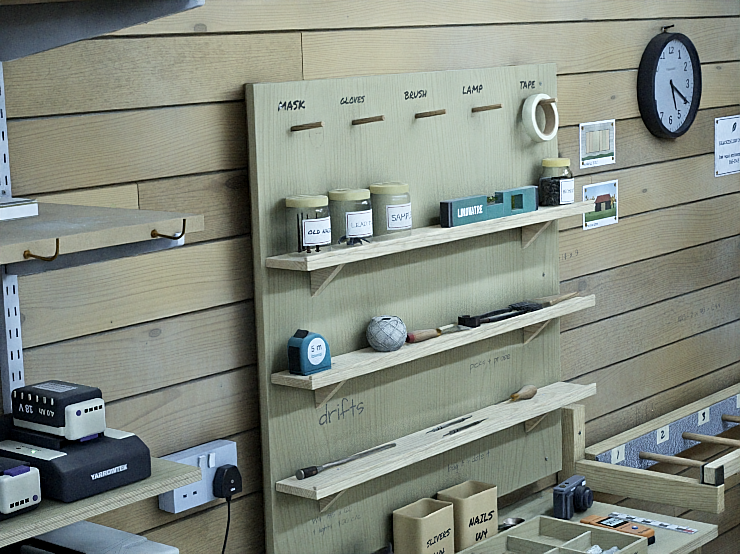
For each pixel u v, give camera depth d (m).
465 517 2.953
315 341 2.605
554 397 3.147
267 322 2.604
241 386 2.658
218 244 2.589
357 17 2.820
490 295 3.103
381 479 2.875
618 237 3.594
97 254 2.096
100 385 2.413
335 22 2.775
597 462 3.409
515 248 3.159
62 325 2.346
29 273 2.199
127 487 2.023
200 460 2.530
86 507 1.953
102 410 2.032
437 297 2.967
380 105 2.791
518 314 3.052
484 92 3.035
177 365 2.537
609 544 3.000
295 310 2.656
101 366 2.412
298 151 2.632
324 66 2.761
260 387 2.625
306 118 2.641
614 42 3.516
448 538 2.913
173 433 2.542
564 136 3.384
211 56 2.544
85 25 2.046
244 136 2.618
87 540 2.143
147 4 1.964
